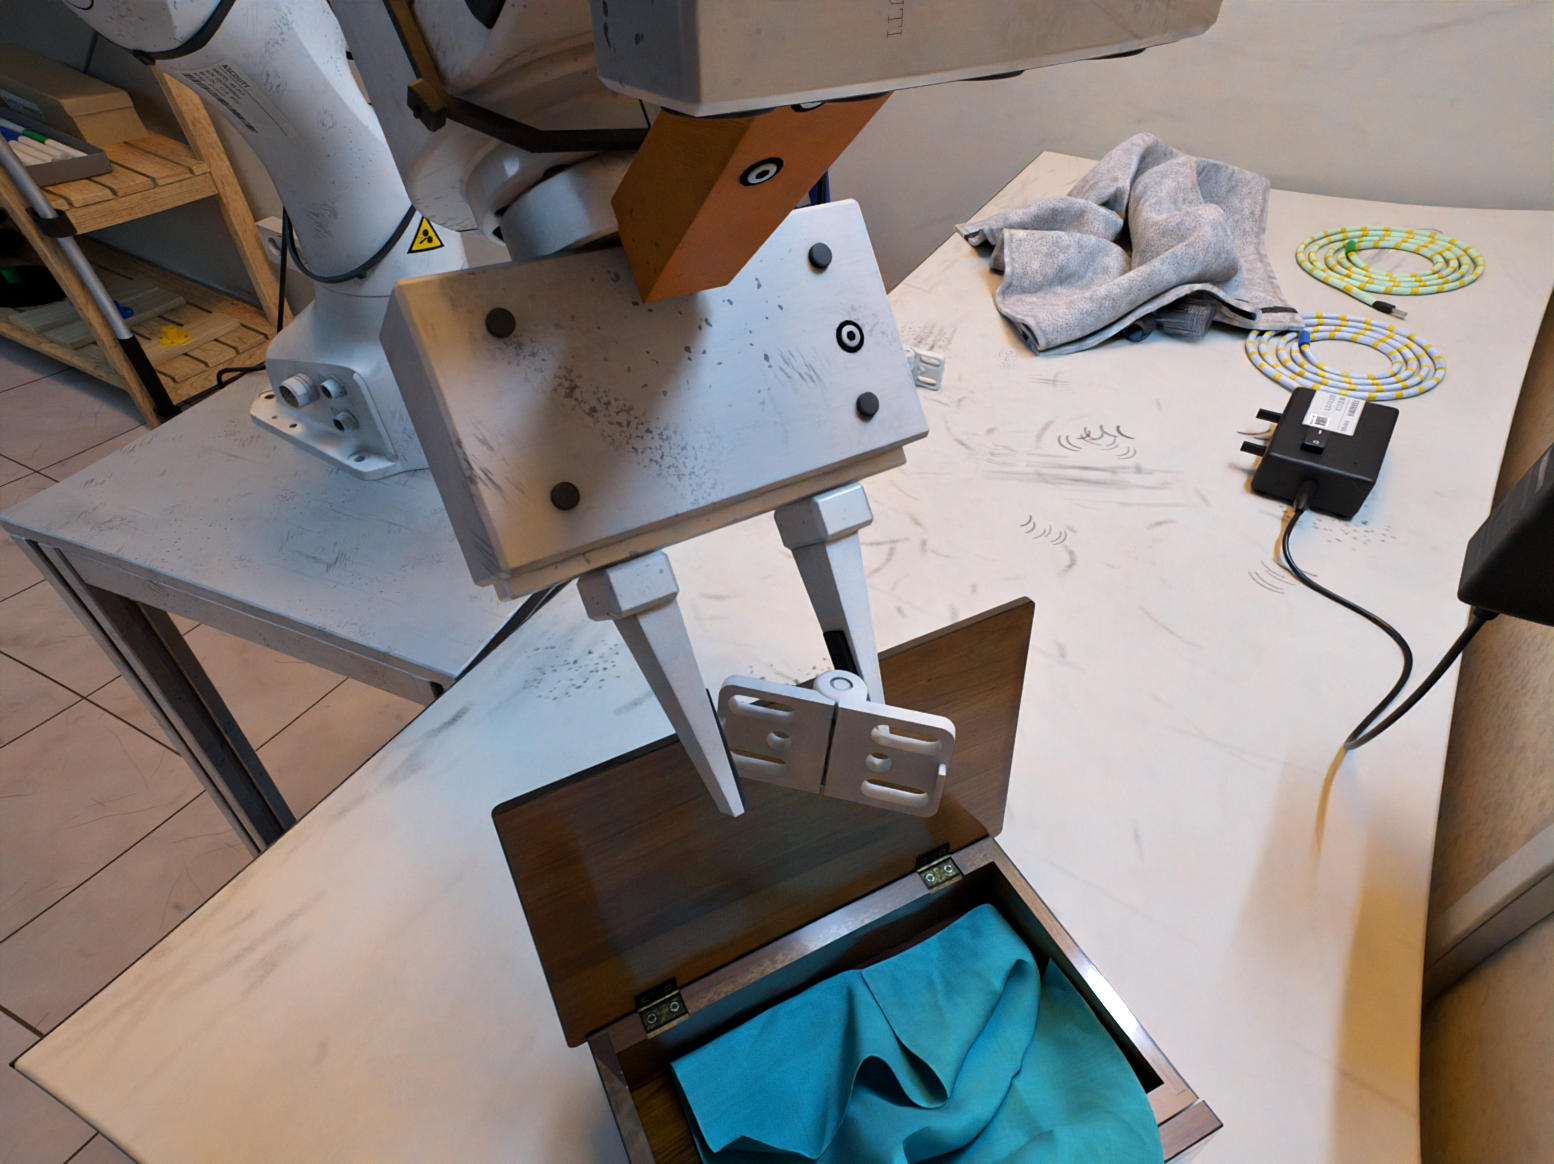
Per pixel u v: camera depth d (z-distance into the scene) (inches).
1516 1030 16.43
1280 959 17.45
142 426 83.46
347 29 8.40
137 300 89.25
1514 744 20.52
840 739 9.53
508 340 8.04
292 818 41.47
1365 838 19.21
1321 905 18.19
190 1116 15.74
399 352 8.32
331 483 30.26
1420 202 40.39
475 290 7.95
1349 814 19.58
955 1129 13.96
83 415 84.39
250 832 40.10
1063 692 21.76
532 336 8.13
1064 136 45.24
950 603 23.81
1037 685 21.90
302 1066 16.13
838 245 9.57
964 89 46.34
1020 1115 14.79
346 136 24.32
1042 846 18.95
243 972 17.24
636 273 8.28
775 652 22.60
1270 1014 16.77
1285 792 19.92
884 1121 13.97
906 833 15.88
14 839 55.34
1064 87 44.09
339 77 23.58
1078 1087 14.79
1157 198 34.29
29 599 68.56
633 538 8.86
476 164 8.44
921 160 49.40
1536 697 20.63
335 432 31.52
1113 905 18.09
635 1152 13.58
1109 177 35.83
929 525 25.98
